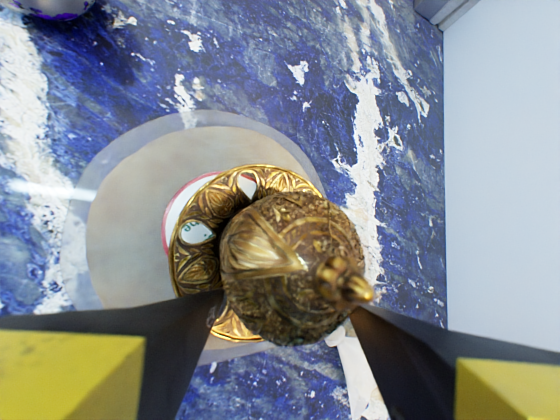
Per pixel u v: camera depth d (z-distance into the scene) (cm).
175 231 11.6
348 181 23.6
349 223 8.1
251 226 6.8
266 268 6.3
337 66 25.3
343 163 23.7
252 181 15.5
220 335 11.7
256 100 20.6
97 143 15.3
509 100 25.0
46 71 14.7
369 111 26.4
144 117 16.6
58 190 14.1
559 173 20.2
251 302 6.3
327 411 19.2
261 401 17.2
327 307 6.6
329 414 19.2
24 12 13.2
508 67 25.8
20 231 13.2
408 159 28.0
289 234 6.7
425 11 32.9
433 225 28.2
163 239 12.8
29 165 13.7
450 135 30.9
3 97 13.7
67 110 14.9
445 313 26.8
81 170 14.7
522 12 25.6
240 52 20.6
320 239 6.8
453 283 26.8
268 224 6.8
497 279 22.9
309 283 6.0
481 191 25.9
